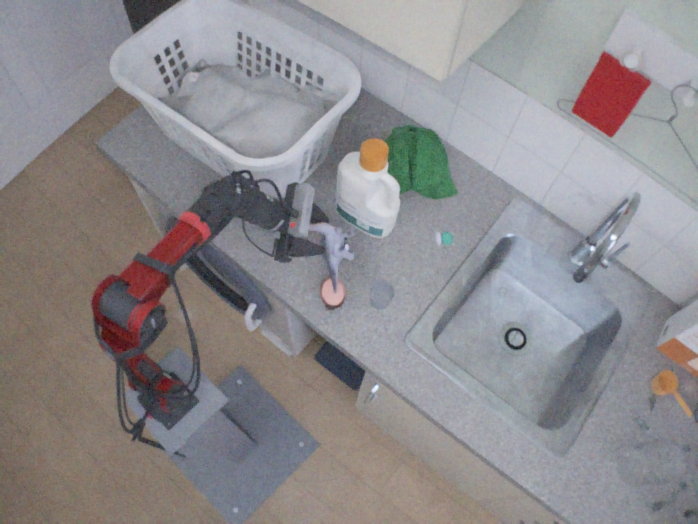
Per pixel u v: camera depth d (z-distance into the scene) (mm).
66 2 2023
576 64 986
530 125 1182
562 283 1329
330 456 1914
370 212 1195
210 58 1428
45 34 2033
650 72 865
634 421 1125
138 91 1136
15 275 2140
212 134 1295
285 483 1863
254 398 1977
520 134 1224
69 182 2353
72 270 2167
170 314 2112
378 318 1203
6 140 2179
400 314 1210
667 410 1138
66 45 2167
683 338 1107
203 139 1085
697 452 1096
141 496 1806
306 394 2008
